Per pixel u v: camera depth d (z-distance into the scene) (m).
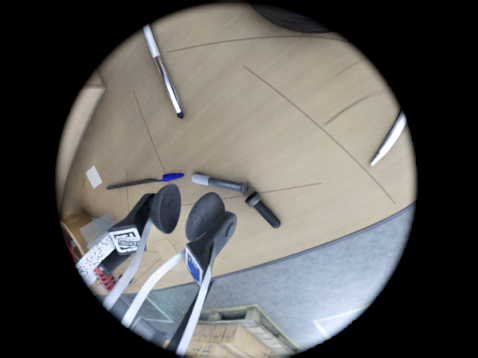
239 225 0.173
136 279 0.300
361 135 0.112
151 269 0.263
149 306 2.135
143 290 0.073
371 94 0.100
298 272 1.094
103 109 0.175
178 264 0.231
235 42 0.114
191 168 0.166
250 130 0.136
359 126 0.110
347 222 0.138
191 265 0.087
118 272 0.319
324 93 0.110
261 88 0.122
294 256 0.166
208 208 0.104
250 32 0.109
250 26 0.107
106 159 0.202
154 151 0.173
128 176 0.199
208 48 0.121
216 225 0.098
